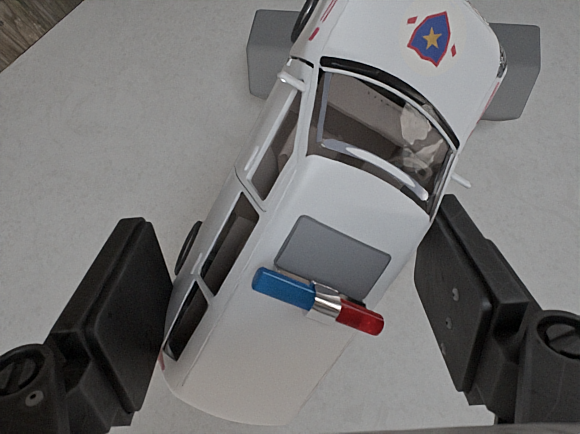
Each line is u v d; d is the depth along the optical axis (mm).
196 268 102
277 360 95
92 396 75
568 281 273
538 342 64
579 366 60
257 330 91
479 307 73
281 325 91
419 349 269
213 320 91
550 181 297
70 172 342
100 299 79
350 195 82
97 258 88
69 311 75
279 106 89
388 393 262
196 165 332
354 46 87
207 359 93
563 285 273
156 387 278
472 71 95
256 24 292
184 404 273
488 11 352
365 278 89
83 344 73
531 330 66
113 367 79
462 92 96
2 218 334
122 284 86
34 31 389
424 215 88
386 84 89
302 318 91
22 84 379
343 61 86
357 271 88
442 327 94
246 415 101
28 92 376
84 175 340
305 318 91
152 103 357
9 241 327
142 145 344
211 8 386
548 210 290
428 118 93
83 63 380
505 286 72
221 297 89
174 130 345
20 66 387
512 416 73
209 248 99
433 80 93
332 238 84
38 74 381
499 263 77
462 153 311
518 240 286
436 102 94
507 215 292
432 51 91
